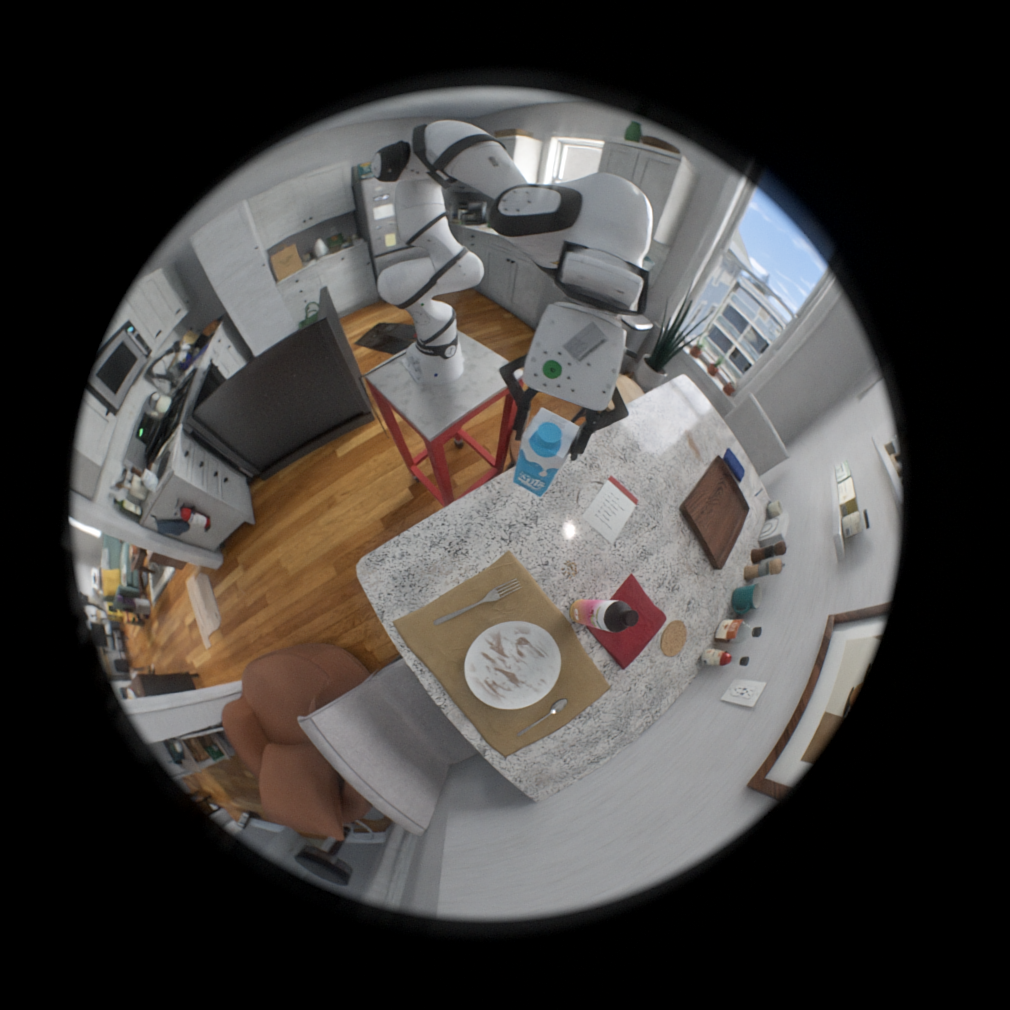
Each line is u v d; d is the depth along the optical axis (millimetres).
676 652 465
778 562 392
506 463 1640
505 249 1552
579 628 497
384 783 317
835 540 174
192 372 832
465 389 721
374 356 1956
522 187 108
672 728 338
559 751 390
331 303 1073
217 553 1243
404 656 463
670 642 475
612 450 645
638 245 120
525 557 544
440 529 556
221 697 577
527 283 1714
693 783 137
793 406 700
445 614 495
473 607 504
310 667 849
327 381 1222
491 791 436
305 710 716
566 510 583
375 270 1856
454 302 2303
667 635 481
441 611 497
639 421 689
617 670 462
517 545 552
